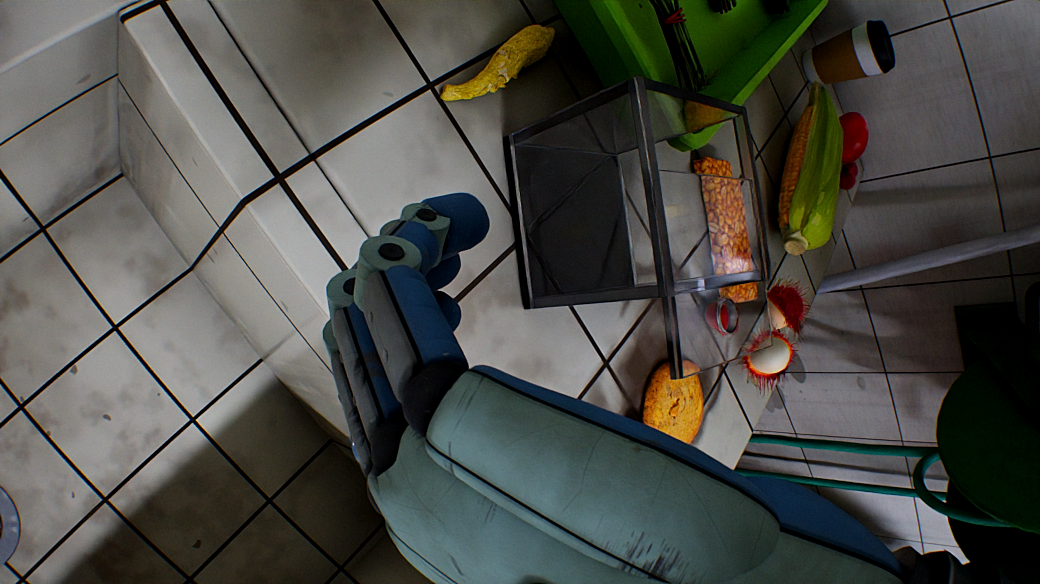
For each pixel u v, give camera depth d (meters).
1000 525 0.550
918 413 0.923
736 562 0.066
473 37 0.308
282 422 0.466
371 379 0.098
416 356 0.083
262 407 0.457
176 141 0.238
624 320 0.366
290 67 0.240
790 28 0.507
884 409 0.974
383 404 0.094
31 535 0.324
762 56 0.458
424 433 0.081
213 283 0.394
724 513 0.068
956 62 0.561
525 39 0.309
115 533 0.366
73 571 0.340
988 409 0.619
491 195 0.307
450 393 0.077
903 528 1.132
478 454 0.074
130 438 0.385
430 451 0.078
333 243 0.249
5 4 0.160
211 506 0.419
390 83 0.273
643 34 0.406
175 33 0.207
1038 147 0.544
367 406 0.095
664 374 0.377
